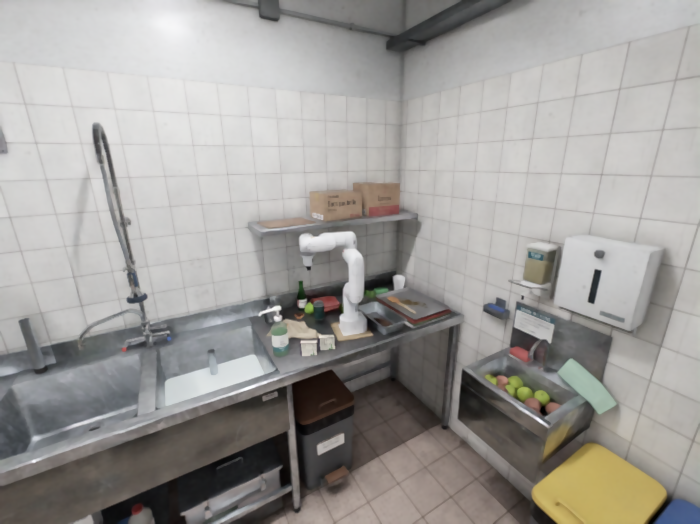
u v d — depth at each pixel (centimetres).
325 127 196.3
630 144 116.2
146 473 125.3
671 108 105.6
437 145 196.6
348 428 185.8
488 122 164.2
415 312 191.0
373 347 166.3
